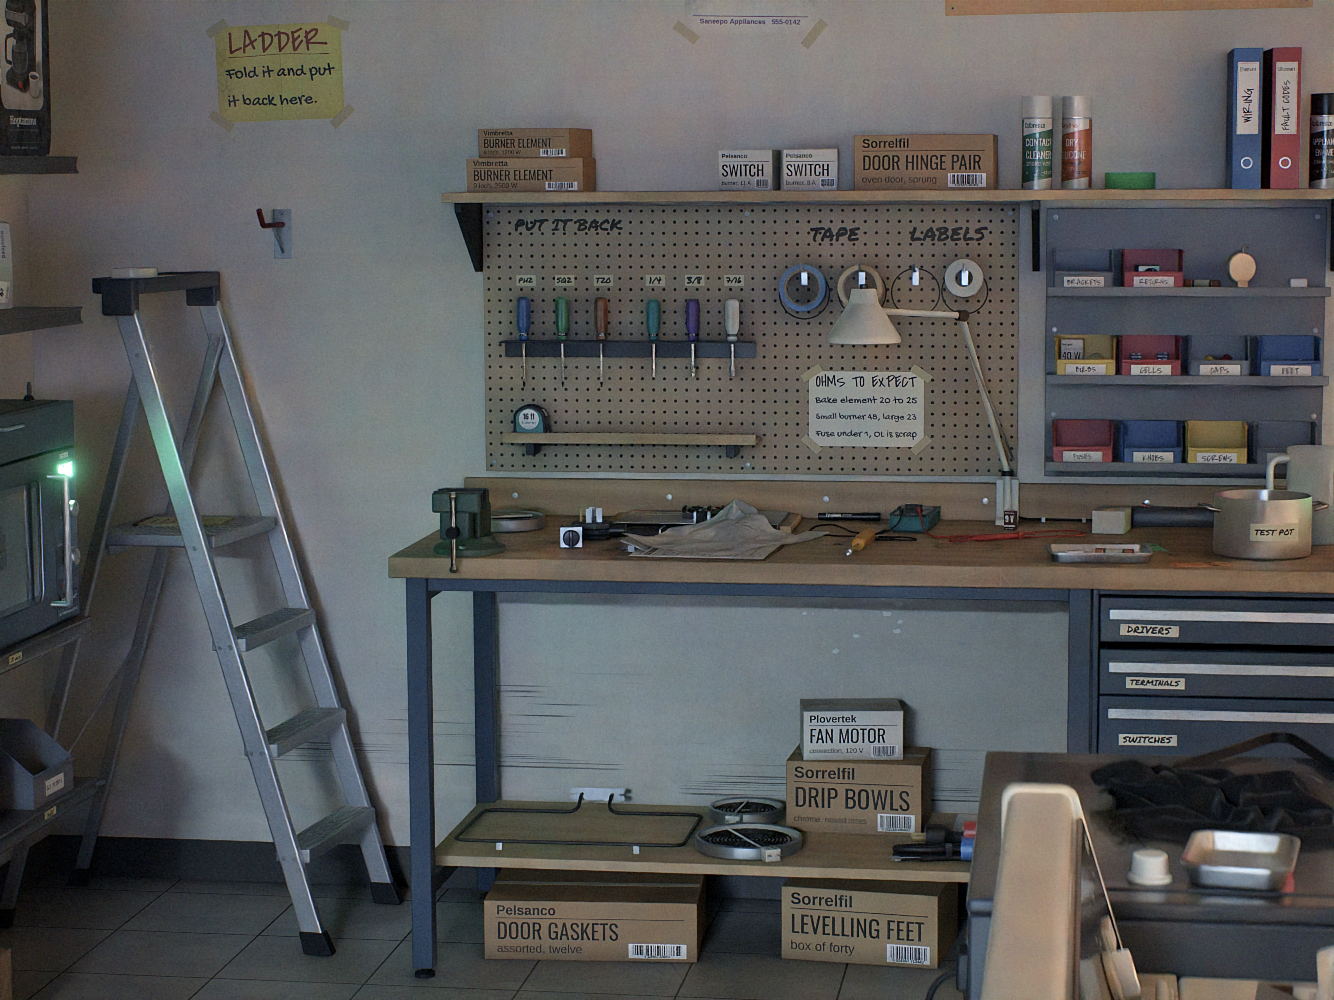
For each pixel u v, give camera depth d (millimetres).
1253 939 2592
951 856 5745
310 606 6298
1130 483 6107
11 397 6324
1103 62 6007
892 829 5981
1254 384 5839
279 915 6226
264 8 6272
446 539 5550
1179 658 5391
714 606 6281
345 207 6299
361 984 5690
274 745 5900
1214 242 6004
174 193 6356
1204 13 5962
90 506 6477
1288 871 2622
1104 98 6016
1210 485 6054
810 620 6252
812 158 5938
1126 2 5980
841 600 6236
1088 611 5433
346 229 6305
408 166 6266
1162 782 2976
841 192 5867
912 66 6070
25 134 5308
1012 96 6045
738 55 6124
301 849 5914
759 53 6116
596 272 6206
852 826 5998
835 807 6001
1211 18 5962
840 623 6242
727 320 6125
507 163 5987
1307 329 5996
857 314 5748
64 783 5506
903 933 5783
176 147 6342
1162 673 5400
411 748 5675
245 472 6410
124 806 6554
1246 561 5467
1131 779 3008
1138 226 6024
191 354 6396
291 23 6266
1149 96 6001
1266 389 6025
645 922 5833
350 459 6368
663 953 5838
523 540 5847
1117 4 5983
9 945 5992
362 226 6298
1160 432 6052
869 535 5686
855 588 5509
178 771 6523
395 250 6294
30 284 6431
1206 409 6049
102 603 6501
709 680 6304
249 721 5884
